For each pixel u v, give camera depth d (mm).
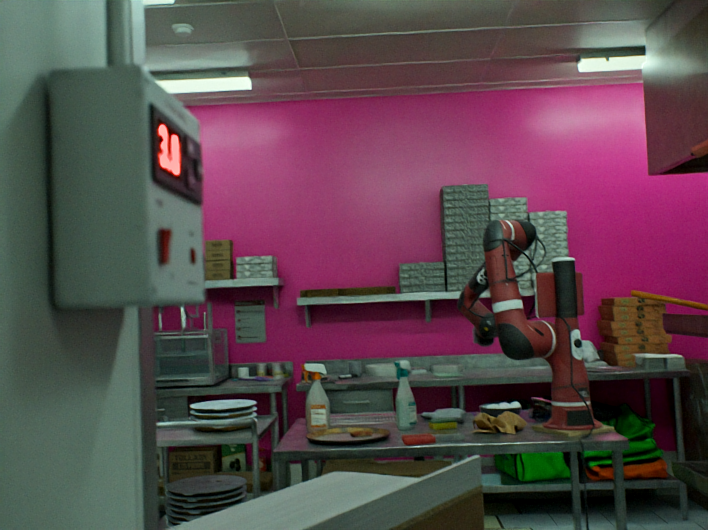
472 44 4917
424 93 6016
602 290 5910
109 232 698
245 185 6045
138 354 949
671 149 4371
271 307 5996
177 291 789
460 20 4484
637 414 5646
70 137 704
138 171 700
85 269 698
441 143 6003
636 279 5904
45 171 707
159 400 5314
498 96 6003
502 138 5988
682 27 4203
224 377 5743
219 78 5275
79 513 751
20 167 659
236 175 6051
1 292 617
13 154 647
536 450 2866
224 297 6013
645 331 5523
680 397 5196
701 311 5876
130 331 923
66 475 725
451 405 5913
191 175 835
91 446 788
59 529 705
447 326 5940
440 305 5949
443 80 5699
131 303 697
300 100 6058
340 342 5965
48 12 730
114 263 697
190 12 4195
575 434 2959
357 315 5969
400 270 5660
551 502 5726
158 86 753
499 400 5631
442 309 5947
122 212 699
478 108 6005
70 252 699
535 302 3135
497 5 4278
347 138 6032
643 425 5407
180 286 801
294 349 5975
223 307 6009
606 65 5184
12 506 620
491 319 3395
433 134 6009
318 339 5972
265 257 5694
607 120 5965
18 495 631
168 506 3345
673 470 4114
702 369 5432
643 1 4315
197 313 5846
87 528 769
